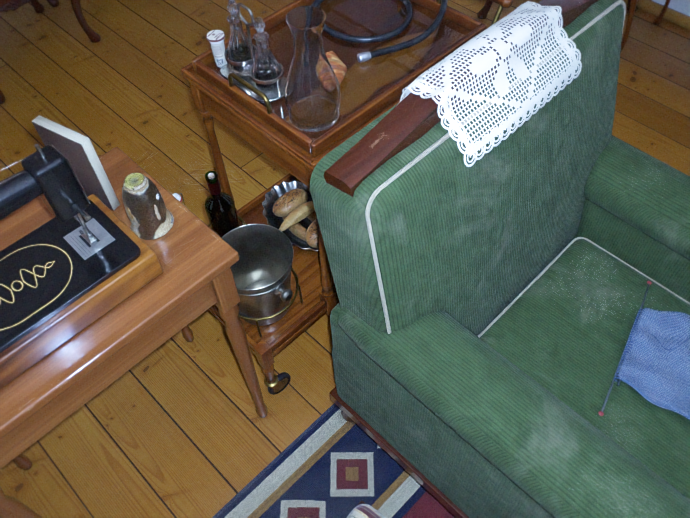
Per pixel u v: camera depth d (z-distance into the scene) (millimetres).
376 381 1310
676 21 2695
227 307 1264
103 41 2767
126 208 1137
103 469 1663
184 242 1176
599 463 1003
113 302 1085
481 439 1074
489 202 1141
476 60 1034
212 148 1607
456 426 1106
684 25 2681
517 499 1139
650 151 2270
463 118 1037
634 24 2711
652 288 1393
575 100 1204
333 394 1579
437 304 1182
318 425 1705
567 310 1368
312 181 1016
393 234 999
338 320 1241
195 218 1207
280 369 1815
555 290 1402
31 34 2816
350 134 1294
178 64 2655
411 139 1000
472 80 1030
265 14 2845
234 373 1813
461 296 1224
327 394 1765
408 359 1143
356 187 958
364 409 1485
